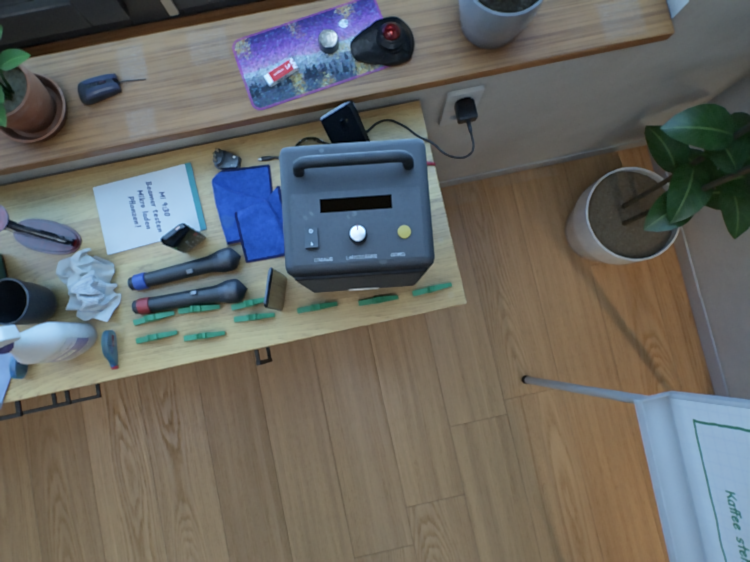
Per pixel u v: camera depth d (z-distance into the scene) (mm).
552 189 1927
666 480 1074
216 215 1098
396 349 1865
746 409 905
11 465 1819
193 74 995
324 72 996
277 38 1002
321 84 993
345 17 1007
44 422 1834
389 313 1079
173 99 990
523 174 1932
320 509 1809
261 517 1805
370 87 994
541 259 1900
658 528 1808
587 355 1866
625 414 1846
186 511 1806
